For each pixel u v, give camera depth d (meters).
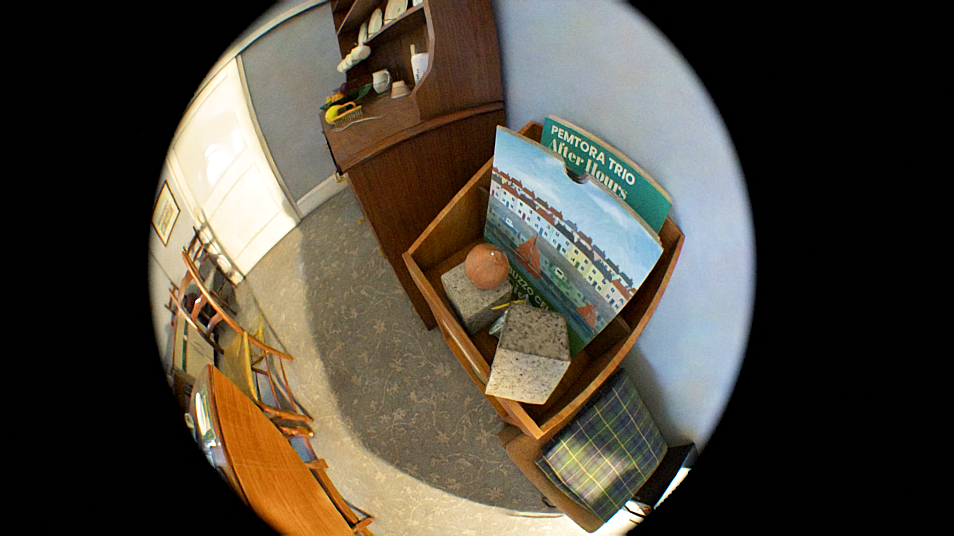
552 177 0.282
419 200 0.558
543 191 0.309
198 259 0.888
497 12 0.249
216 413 0.163
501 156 0.351
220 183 0.828
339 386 0.933
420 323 1.096
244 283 1.482
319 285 1.311
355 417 0.837
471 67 0.366
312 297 1.264
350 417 0.836
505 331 0.281
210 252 1.039
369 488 0.590
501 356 0.258
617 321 0.274
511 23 0.261
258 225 1.430
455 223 0.514
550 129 0.372
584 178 0.244
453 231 0.527
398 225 0.570
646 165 0.255
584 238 0.275
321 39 0.703
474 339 0.459
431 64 0.324
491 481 0.609
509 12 0.228
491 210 0.443
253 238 1.440
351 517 0.351
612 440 0.302
